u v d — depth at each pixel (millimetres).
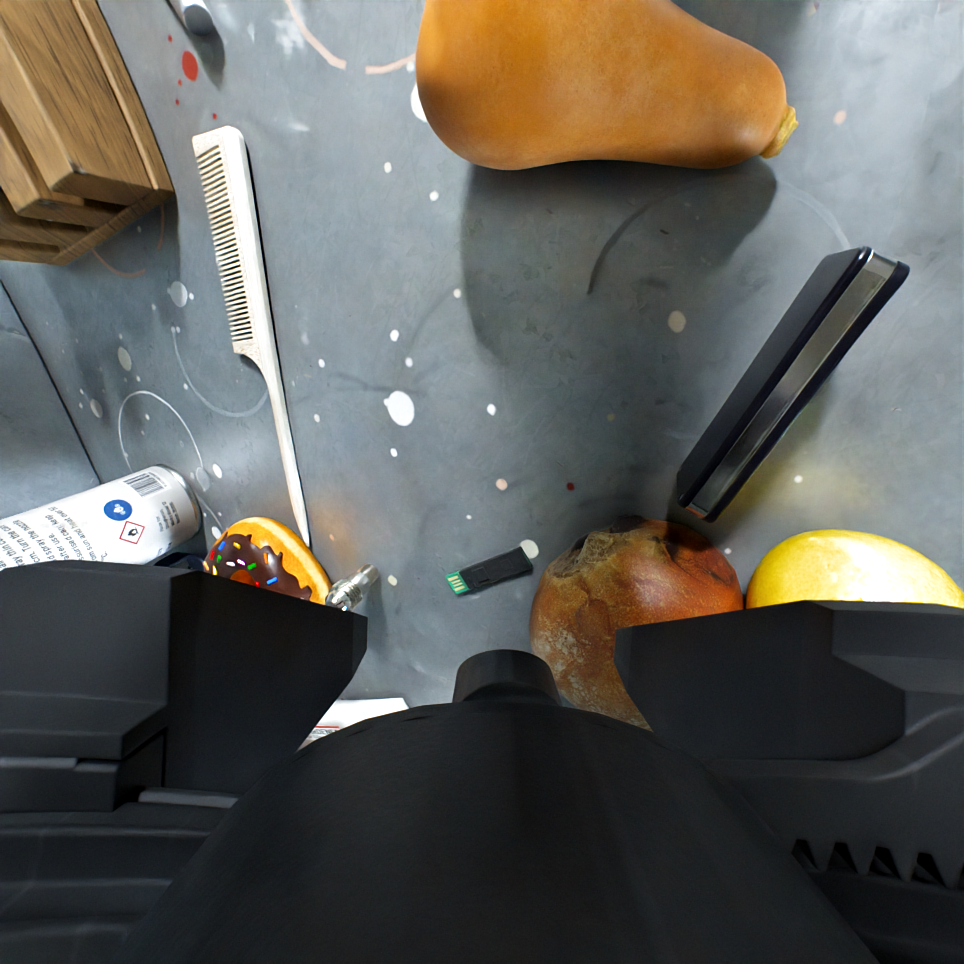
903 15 129
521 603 254
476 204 191
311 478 280
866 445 168
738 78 121
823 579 144
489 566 249
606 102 124
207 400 292
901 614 57
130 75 230
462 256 201
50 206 225
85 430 363
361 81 189
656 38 117
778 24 137
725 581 179
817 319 129
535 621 207
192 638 63
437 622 283
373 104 190
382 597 293
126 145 224
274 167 218
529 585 248
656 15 116
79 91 209
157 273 271
